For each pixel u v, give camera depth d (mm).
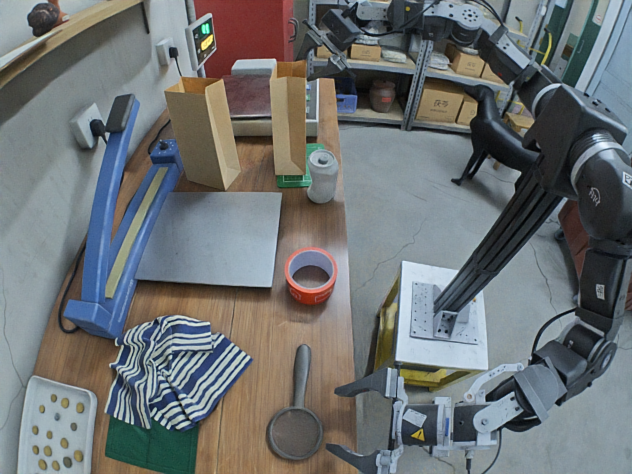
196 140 600
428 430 294
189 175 702
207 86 524
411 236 1710
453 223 1790
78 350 431
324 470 358
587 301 307
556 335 1313
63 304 484
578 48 2393
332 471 357
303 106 588
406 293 957
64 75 462
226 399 418
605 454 839
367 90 2635
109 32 577
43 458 284
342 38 486
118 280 477
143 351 430
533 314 1400
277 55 1233
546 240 1743
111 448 336
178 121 574
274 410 413
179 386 420
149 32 761
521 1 1742
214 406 401
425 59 1897
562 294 1477
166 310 504
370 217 1786
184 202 638
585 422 984
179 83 548
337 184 729
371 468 301
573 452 898
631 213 228
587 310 311
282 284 554
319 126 891
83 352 431
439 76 2000
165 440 362
